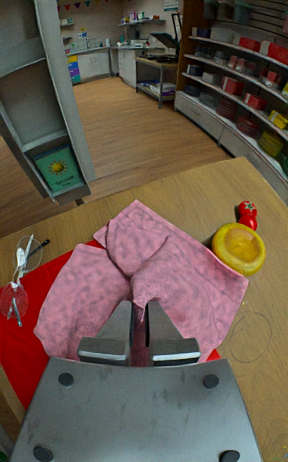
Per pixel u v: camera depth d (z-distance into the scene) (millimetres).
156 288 115
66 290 181
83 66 2741
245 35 728
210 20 867
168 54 1569
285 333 150
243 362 142
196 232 231
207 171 288
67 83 329
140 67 2168
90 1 1370
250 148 1286
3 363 136
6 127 344
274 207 251
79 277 193
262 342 151
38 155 475
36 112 360
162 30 1604
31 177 540
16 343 155
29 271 206
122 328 82
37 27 153
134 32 2006
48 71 275
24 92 292
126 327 83
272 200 258
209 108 1580
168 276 135
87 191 741
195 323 132
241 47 746
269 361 134
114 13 1874
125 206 253
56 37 200
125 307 104
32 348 155
